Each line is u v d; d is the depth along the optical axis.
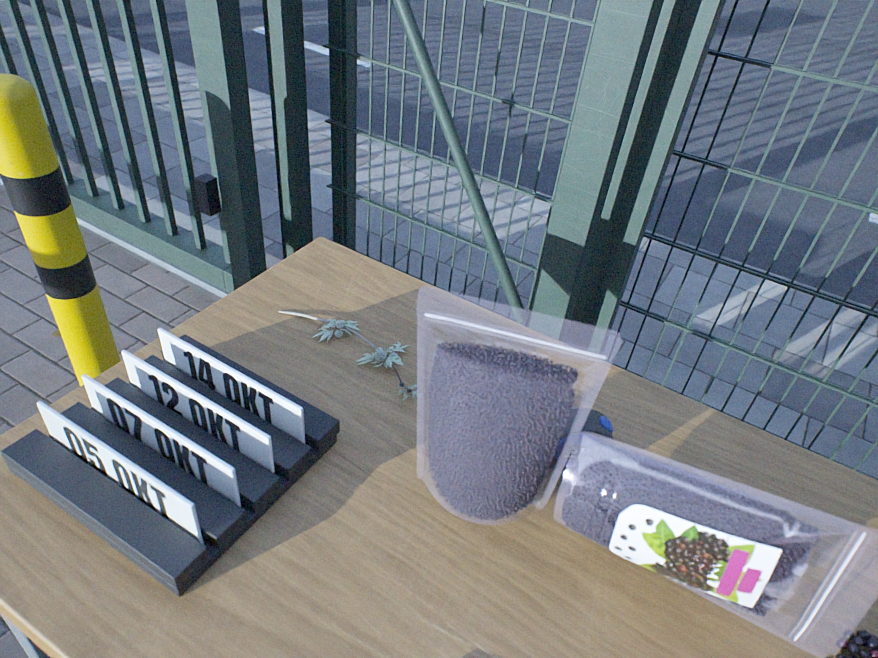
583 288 1.519
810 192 1.272
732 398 2.105
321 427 0.675
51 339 2.039
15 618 0.542
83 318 1.616
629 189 1.231
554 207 1.209
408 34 1.324
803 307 2.535
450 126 1.387
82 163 2.236
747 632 0.580
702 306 2.483
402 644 0.544
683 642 0.568
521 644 0.553
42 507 0.613
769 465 0.731
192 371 0.715
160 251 2.193
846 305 1.345
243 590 0.567
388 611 0.564
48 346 2.015
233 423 0.626
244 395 0.680
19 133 1.315
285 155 1.820
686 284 2.589
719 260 1.436
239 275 1.870
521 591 0.589
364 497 0.650
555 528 0.642
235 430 0.631
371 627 0.552
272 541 0.605
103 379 0.741
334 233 2.080
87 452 0.612
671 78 1.095
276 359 0.790
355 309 0.878
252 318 0.845
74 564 0.574
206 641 0.533
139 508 0.586
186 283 2.313
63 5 1.860
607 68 1.033
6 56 2.154
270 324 0.839
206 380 0.708
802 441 1.987
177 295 2.257
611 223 1.397
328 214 2.762
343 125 1.820
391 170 3.125
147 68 3.819
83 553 0.582
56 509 0.613
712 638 0.573
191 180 1.978
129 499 0.592
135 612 0.546
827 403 2.127
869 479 0.729
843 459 1.946
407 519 0.635
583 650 0.554
